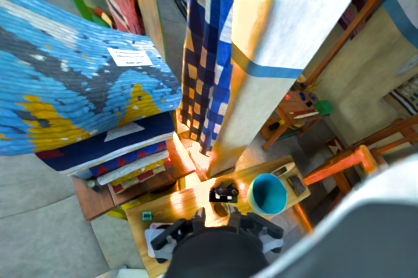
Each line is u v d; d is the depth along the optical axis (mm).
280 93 471
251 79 349
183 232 164
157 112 292
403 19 1348
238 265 56
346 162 760
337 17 298
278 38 259
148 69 253
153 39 317
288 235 1310
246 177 670
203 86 421
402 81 1410
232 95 425
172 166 591
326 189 1677
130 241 924
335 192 1727
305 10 244
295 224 1369
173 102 287
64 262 759
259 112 541
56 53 201
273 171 691
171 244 127
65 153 240
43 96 176
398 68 1404
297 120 1055
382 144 1669
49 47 200
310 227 1295
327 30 309
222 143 658
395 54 1397
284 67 348
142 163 415
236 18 278
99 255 836
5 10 197
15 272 699
